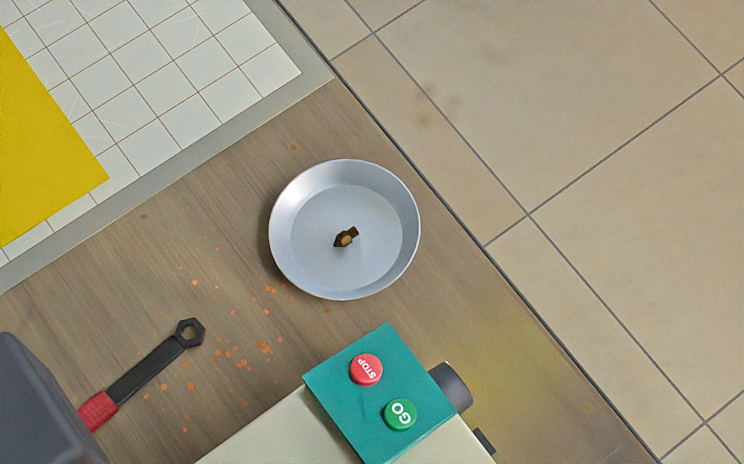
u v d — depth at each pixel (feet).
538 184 4.982
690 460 4.535
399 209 2.095
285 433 1.717
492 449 1.781
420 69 5.191
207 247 2.072
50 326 2.011
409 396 1.726
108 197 2.102
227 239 2.079
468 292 2.048
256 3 2.267
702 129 5.100
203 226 2.088
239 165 2.136
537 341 2.016
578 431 1.956
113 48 2.222
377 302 2.038
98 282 2.043
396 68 5.190
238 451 1.706
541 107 5.127
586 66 5.212
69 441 1.062
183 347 1.989
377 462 1.668
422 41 5.247
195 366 1.988
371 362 1.730
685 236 4.901
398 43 5.241
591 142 5.065
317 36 5.247
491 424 1.958
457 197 4.952
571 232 4.899
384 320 2.026
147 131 2.154
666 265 4.849
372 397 1.715
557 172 5.006
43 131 2.148
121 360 1.989
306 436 1.716
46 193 2.100
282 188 2.120
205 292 2.040
